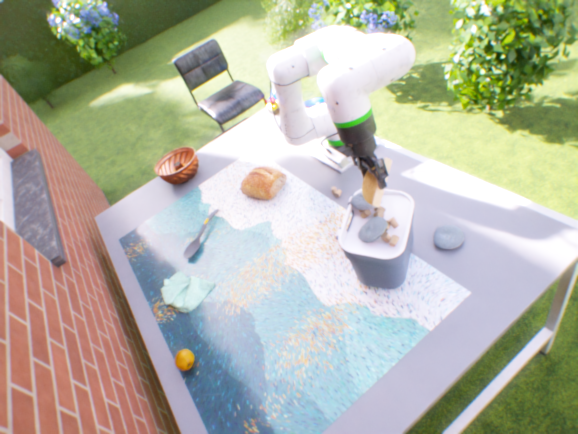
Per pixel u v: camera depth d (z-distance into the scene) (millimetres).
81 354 1063
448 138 2815
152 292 1533
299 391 1070
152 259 1678
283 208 1643
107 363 1179
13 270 1033
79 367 1003
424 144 2853
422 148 2828
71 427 799
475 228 1267
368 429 951
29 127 2645
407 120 3132
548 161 2369
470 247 1223
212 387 1162
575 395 1503
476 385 1635
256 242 1547
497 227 1243
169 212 1892
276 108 2240
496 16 2105
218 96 3409
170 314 1421
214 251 1588
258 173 1699
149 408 1239
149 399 1291
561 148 2410
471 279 1145
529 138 2558
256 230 1598
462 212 1330
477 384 1636
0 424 632
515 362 1451
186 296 1423
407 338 1080
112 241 1873
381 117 3280
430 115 3082
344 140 965
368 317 1162
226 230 1659
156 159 4050
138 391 1251
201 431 1079
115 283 1912
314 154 1824
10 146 2106
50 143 2991
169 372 1248
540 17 2396
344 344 1126
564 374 1563
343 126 930
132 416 1090
